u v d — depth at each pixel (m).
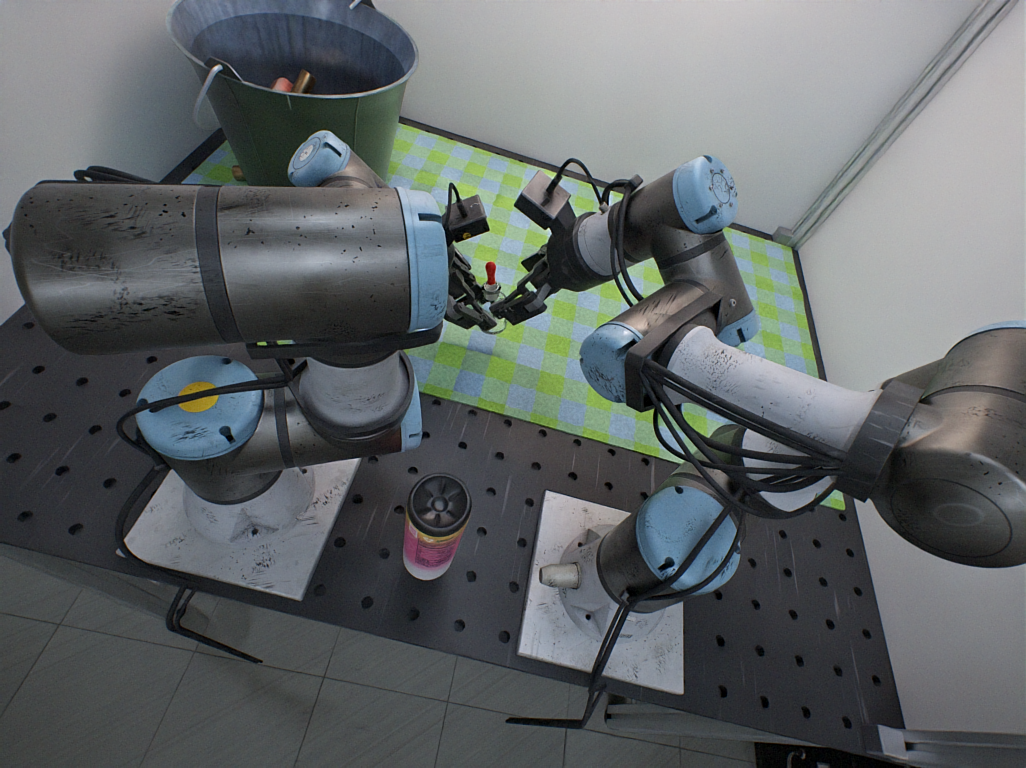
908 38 0.797
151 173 0.785
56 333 0.202
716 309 0.411
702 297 0.399
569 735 1.231
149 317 0.209
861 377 0.810
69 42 0.602
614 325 0.376
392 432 0.439
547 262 0.530
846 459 0.275
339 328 0.247
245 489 0.457
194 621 1.194
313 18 0.801
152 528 0.518
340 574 0.545
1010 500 0.232
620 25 0.856
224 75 0.599
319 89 0.875
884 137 0.890
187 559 0.509
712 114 0.941
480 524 0.610
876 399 0.285
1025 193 0.625
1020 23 0.703
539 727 1.226
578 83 0.942
